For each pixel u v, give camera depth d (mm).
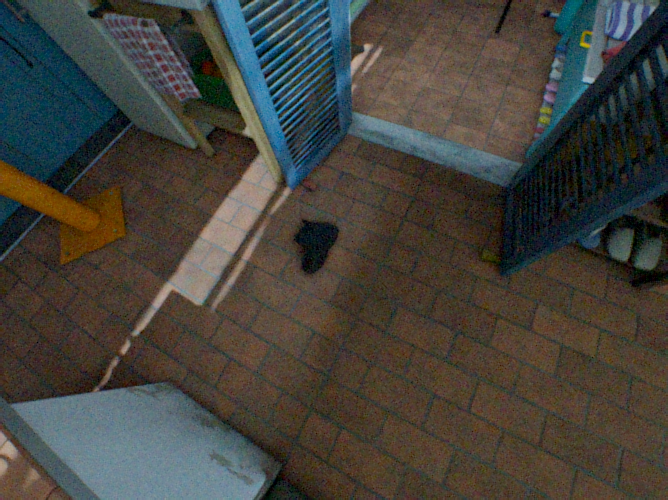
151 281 1279
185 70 835
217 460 771
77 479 470
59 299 1284
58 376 1135
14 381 1140
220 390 1063
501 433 926
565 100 1108
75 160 1549
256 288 1220
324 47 1010
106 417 692
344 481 909
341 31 1010
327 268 1230
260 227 1343
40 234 1460
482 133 1463
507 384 982
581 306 1066
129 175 1575
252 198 1416
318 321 1139
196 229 1373
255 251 1293
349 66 1243
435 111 1557
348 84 1316
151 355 1138
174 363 1117
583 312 1056
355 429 970
